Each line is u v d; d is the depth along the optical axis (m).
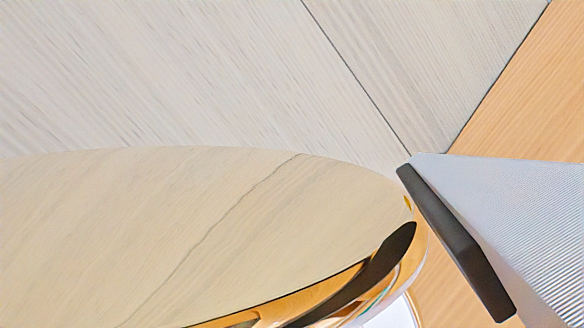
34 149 0.209
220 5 0.252
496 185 0.051
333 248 0.067
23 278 0.058
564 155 0.301
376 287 0.064
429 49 0.338
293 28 0.277
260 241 0.068
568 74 0.345
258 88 0.266
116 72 0.225
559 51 0.365
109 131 0.225
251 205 0.079
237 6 0.257
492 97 0.365
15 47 0.203
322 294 0.059
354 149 0.306
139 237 0.068
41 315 0.052
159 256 0.063
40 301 0.054
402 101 0.327
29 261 0.061
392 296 0.066
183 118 0.244
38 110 0.209
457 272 0.281
